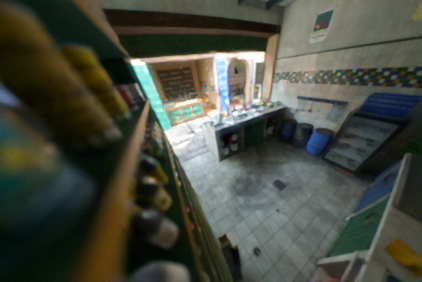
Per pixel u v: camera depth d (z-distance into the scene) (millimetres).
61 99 147
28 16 117
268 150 2839
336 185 1824
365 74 1590
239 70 8604
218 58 4393
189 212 595
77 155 188
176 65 6280
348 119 1597
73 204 92
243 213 1647
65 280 58
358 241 844
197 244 450
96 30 322
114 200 108
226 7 1660
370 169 1946
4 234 60
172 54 1866
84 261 65
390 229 667
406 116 1293
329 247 1205
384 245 612
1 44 103
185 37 1803
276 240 1330
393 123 1272
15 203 63
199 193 2018
